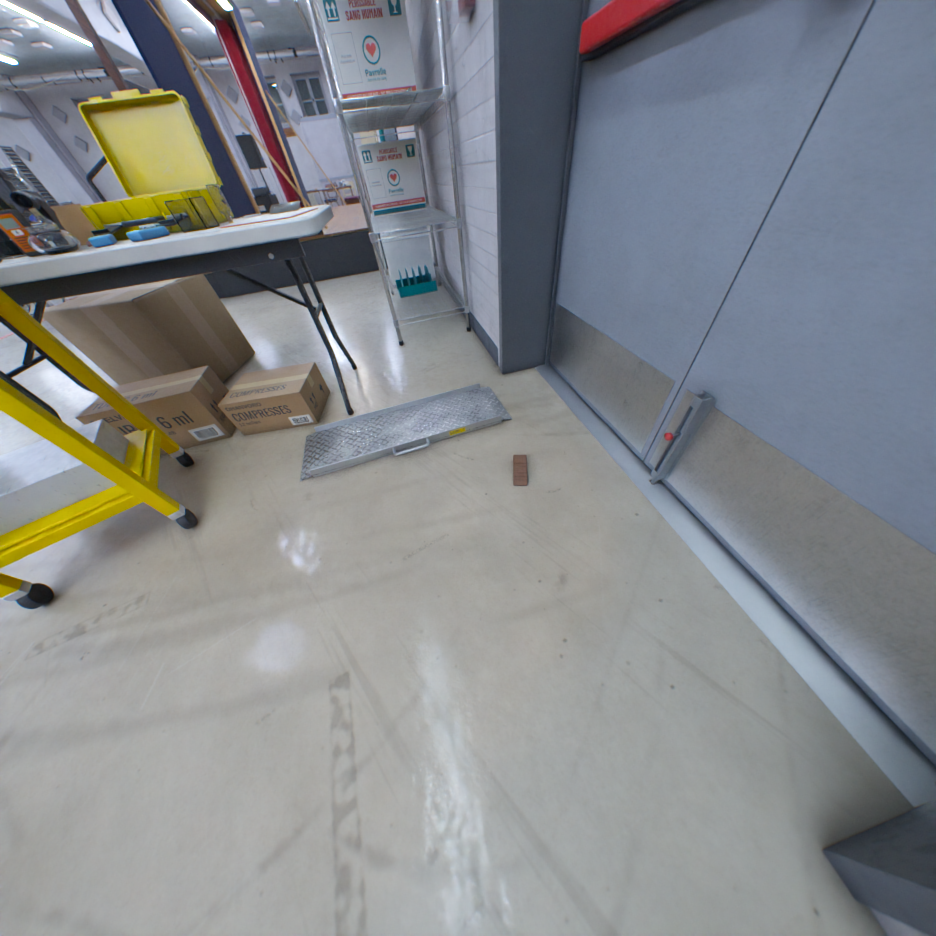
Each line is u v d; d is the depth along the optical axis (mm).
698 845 453
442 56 1148
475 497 969
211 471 1204
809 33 421
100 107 988
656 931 408
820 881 421
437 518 927
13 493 752
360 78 1398
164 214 947
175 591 844
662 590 712
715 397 687
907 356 405
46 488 785
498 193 1011
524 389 1387
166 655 726
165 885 479
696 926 407
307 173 11614
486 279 1417
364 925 435
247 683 666
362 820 506
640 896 428
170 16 7126
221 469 1206
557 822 483
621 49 708
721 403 676
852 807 463
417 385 1515
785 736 523
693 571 735
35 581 918
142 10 2293
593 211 931
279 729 603
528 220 1069
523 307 1286
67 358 886
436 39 1292
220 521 1011
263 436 1339
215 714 632
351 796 527
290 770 559
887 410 435
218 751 589
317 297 1314
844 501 506
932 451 404
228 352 1820
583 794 501
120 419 1172
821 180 444
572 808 491
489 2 796
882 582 483
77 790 570
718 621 656
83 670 722
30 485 763
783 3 439
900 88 362
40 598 840
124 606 828
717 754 517
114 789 566
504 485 992
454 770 536
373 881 461
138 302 1353
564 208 1059
